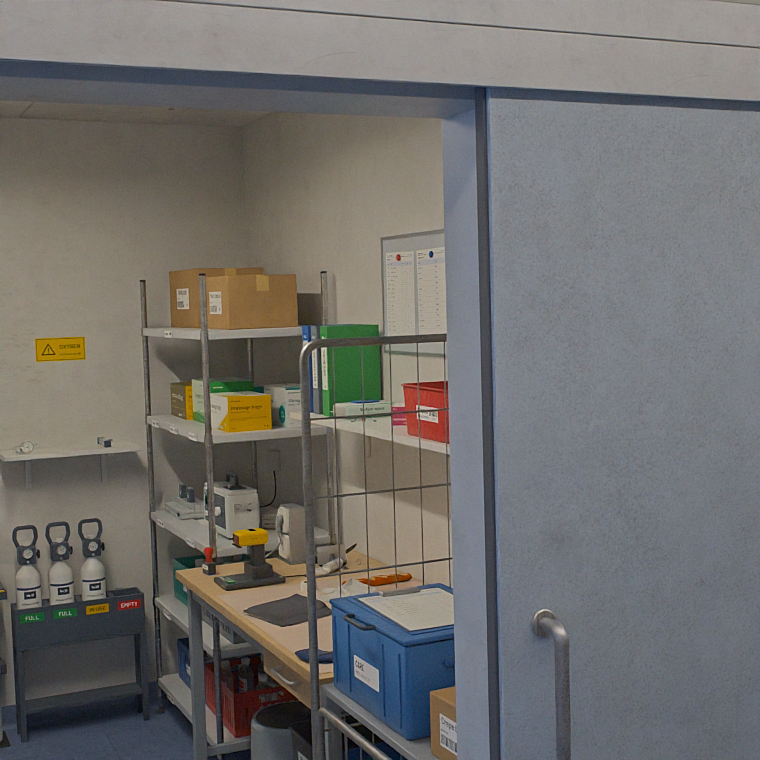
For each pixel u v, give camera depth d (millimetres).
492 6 1676
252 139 5199
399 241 3902
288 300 4403
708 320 1896
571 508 1803
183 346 5250
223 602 3674
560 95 1755
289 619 3405
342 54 1583
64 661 5101
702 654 1927
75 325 5045
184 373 5258
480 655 1926
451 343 1956
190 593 4088
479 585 1915
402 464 3991
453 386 1958
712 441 1913
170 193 5189
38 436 5004
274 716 3942
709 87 1847
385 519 4142
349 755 3322
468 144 1867
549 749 1809
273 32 1540
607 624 1843
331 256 4454
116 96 1645
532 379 1761
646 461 1858
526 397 1758
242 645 4362
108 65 1455
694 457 1899
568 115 1763
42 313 4984
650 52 1796
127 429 5163
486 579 1780
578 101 1769
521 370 1752
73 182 5010
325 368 4006
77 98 1652
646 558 1868
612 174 1802
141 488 5204
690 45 1827
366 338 2816
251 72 1531
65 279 5017
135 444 5034
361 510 4331
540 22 1711
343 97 1708
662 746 1902
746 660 1968
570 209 1773
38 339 4981
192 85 1583
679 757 1918
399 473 4017
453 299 1941
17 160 4908
